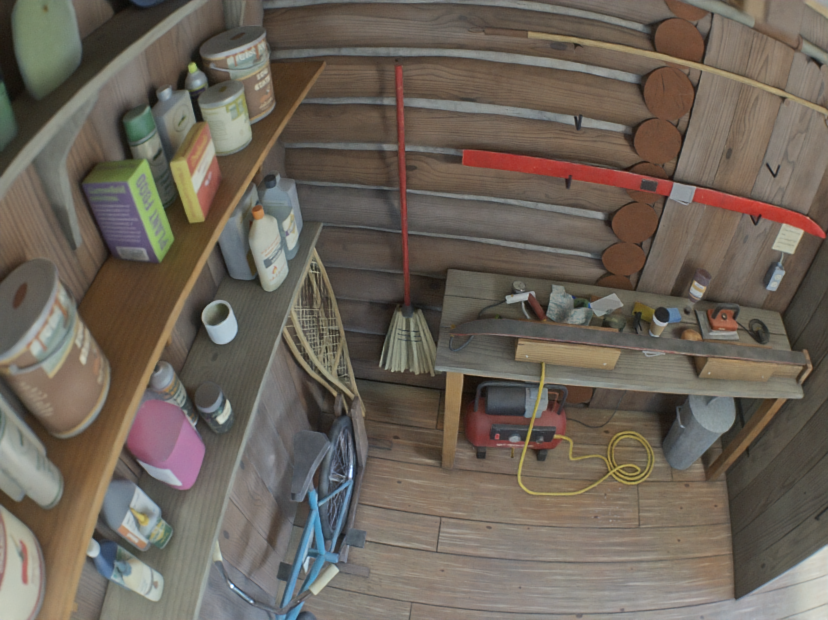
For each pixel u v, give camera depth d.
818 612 1.488
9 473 0.421
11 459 0.418
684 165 1.415
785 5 0.231
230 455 0.999
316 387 2.357
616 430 2.351
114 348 0.677
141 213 0.718
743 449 1.860
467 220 1.757
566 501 2.134
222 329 1.148
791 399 1.605
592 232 1.703
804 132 1.178
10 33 0.436
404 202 1.684
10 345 0.437
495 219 1.740
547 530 2.051
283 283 1.316
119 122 0.787
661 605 1.753
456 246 1.883
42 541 0.462
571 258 1.837
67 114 0.419
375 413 2.460
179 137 0.901
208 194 0.875
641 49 1.140
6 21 0.417
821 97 1.066
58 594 0.420
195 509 0.914
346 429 2.047
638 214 1.591
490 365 1.631
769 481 1.667
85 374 0.567
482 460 2.289
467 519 2.109
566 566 1.934
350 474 2.168
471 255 1.879
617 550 1.956
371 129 1.555
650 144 1.396
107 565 0.704
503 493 2.179
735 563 1.783
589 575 1.896
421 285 2.048
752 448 1.884
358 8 1.283
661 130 1.352
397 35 1.317
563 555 1.969
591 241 1.723
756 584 1.538
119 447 0.582
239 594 1.179
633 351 1.647
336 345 2.396
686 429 1.997
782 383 1.512
